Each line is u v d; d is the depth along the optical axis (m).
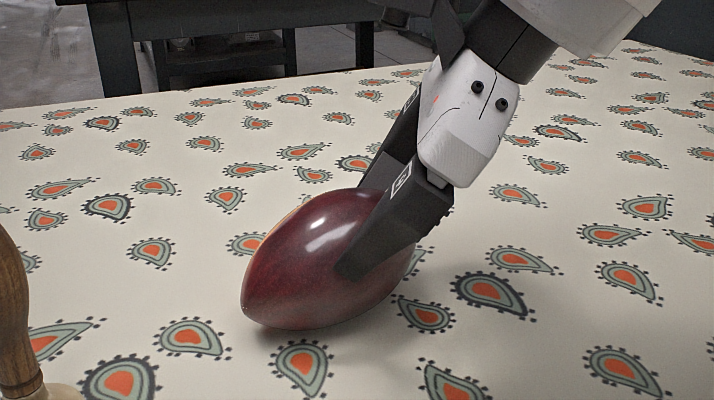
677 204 0.571
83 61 4.156
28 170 0.660
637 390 0.361
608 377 0.370
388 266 0.389
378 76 0.977
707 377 0.370
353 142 0.722
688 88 0.899
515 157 0.676
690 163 0.655
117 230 0.540
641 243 0.509
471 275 0.470
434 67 0.392
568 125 0.765
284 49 3.457
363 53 2.519
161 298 0.448
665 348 0.393
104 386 0.369
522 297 0.444
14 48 4.535
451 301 0.441
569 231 0.529
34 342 0.406
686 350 0.391
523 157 0.675
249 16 1.053
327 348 0.397
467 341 0.402
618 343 0.398
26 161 0.682
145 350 0.397
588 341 0.400
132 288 0.460
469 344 0.399
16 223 0.553
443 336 0.406
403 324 0.418
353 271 0.364
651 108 0.820
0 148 0.718
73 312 0.434
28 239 0.527
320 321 0.385
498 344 0.399
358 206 0.392
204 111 0.831
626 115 0.796
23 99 3.399
